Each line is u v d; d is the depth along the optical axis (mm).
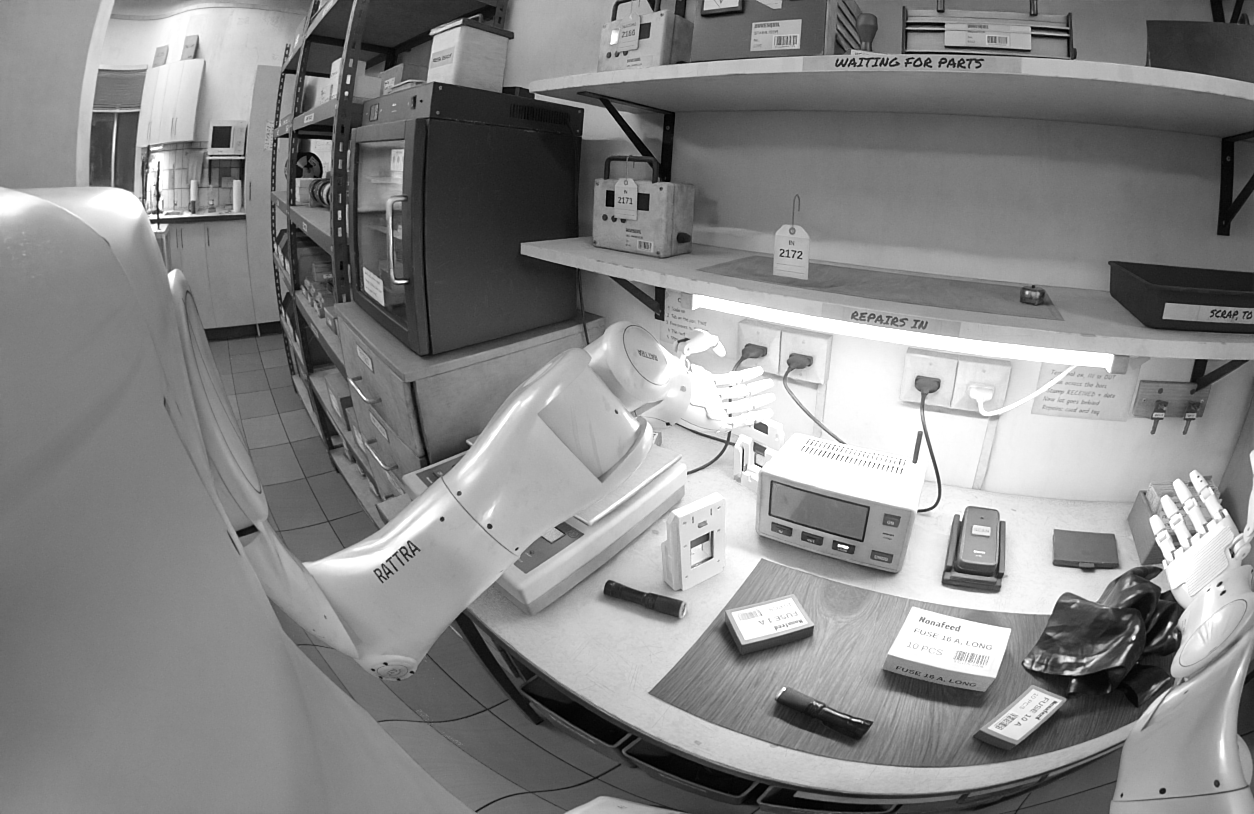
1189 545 236
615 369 348
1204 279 508
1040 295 507
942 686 289
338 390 954
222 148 1552
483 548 208
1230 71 348
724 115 860
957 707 252
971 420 692
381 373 587
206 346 62
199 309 1129
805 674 324
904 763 178
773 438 664
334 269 739
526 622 330
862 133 760
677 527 438
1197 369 535
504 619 322
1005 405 671
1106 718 129
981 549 480
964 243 699
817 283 595
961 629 348
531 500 245
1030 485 647
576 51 1020
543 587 357
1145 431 571
